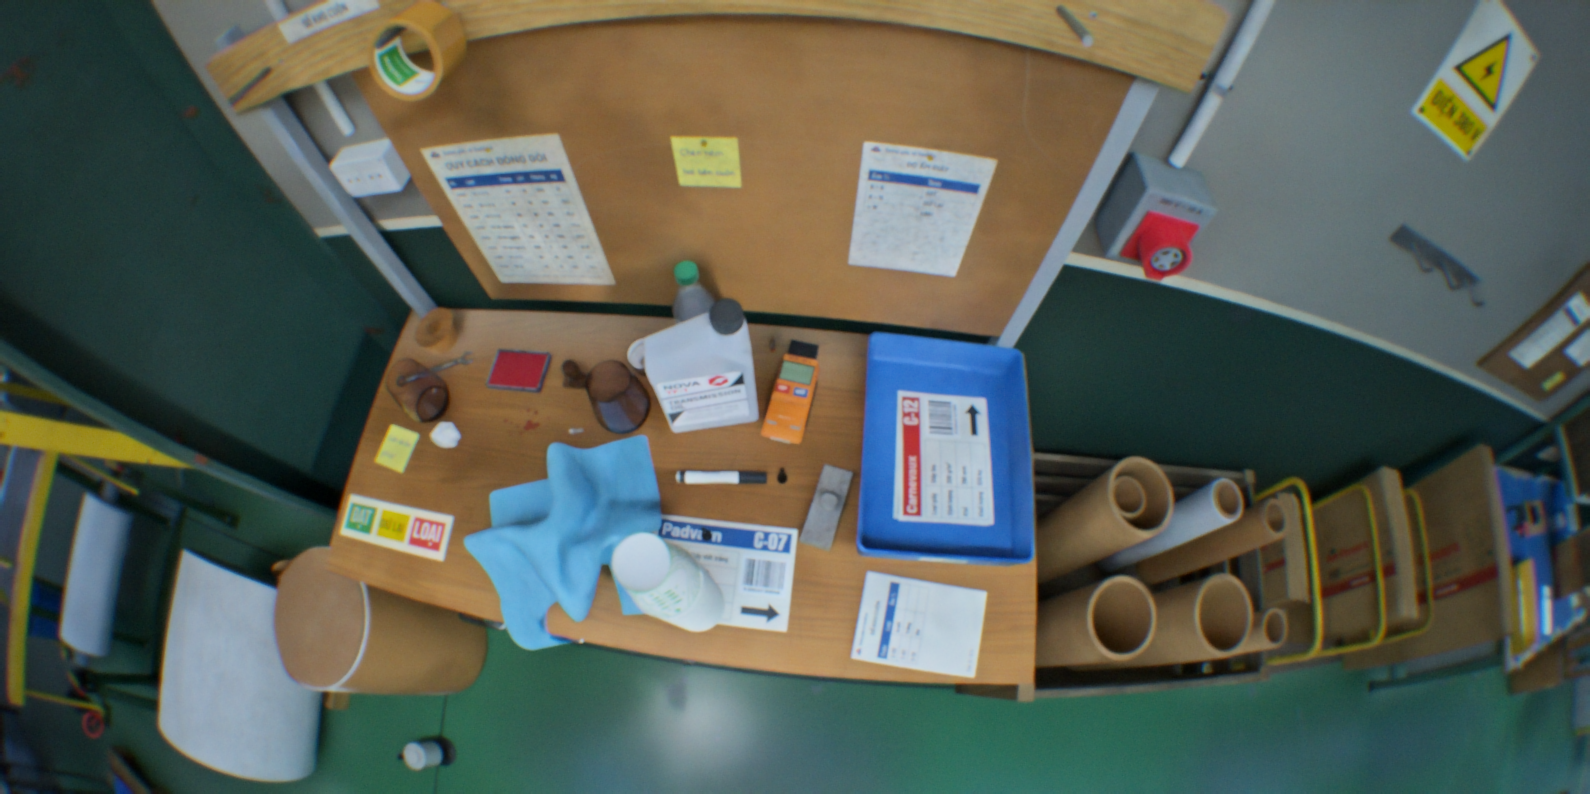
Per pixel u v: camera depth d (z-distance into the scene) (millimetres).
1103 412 1145
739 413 858
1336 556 1229
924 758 1466
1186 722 1437
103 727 833
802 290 820
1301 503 1527
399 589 786
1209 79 417
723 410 841
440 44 388
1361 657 1240
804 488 851
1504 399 647
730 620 775
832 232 699
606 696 1553
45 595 1140
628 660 1599
